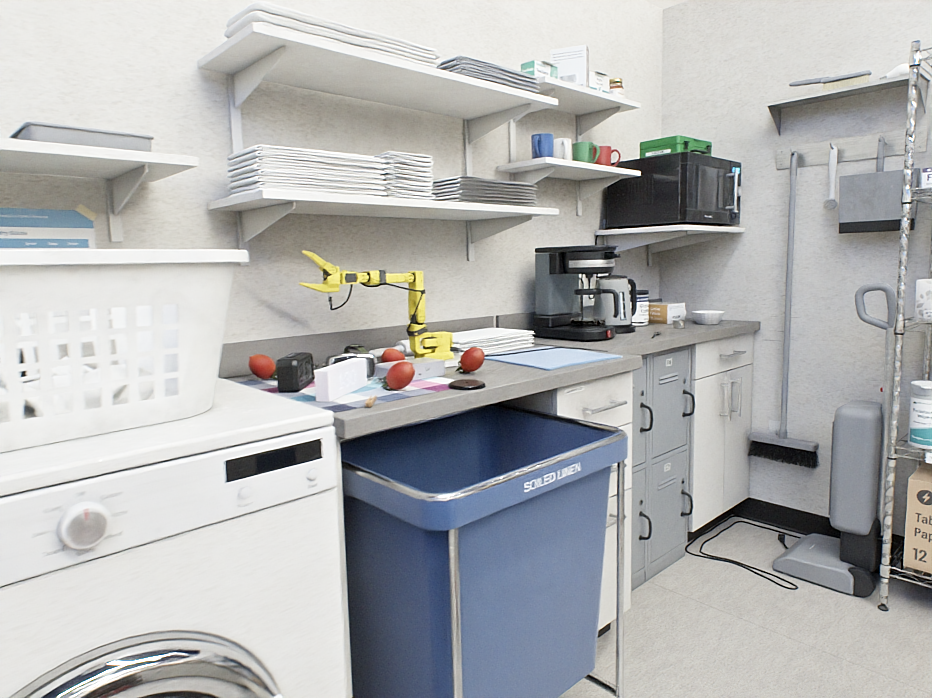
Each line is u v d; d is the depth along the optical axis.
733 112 2.743
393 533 1.192
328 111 1.792
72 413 0.824
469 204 1.741
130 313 0.847
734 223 2.681
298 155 1.442
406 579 1.184
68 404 0.870
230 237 1.626
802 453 2.603
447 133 2.098
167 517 0.805
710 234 2.762
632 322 2.442
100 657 0.754
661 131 3.000
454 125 2.117
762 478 2.805
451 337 1.778
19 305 0.756
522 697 1.308
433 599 1.135
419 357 1.776
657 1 2.901
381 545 1.232
